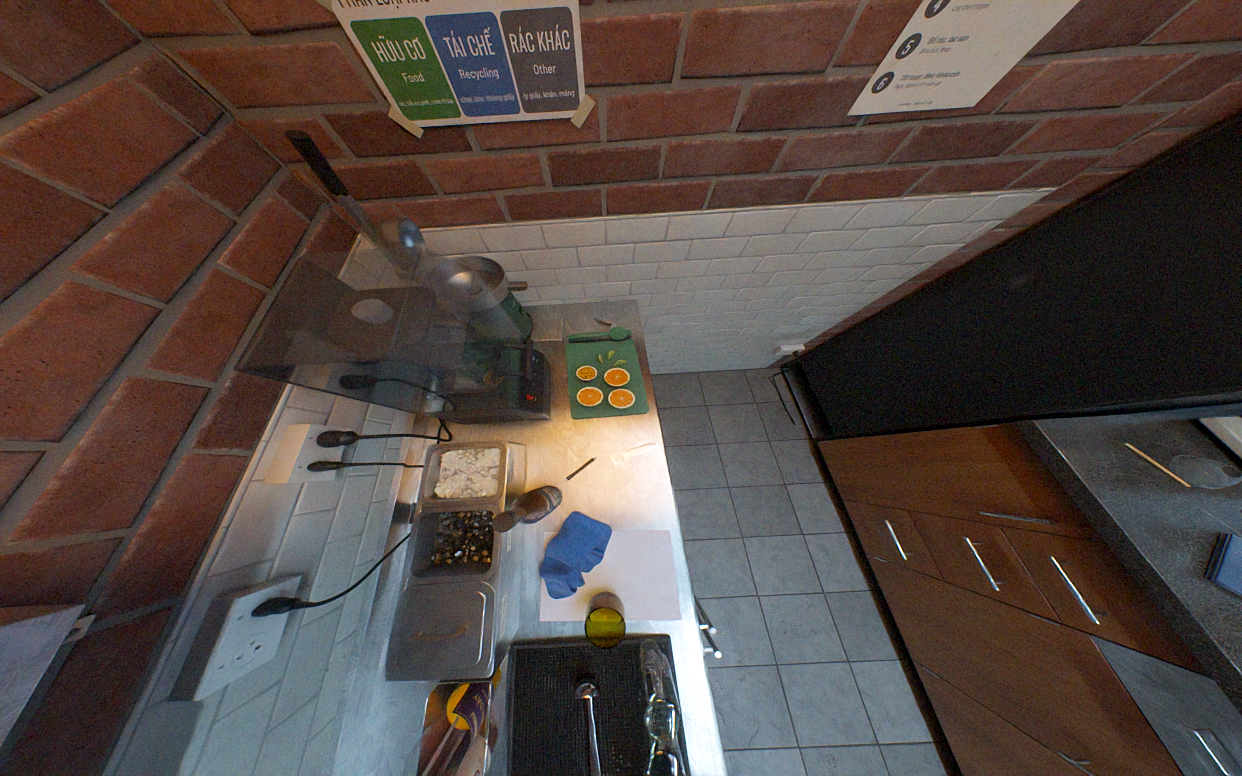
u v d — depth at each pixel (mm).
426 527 551
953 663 933
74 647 260
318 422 496
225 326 387
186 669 318
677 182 552
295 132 361
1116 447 653
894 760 1027
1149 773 592
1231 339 489
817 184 572
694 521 1401
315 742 443
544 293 881
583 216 617
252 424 405
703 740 483
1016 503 749
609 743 483
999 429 767
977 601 853
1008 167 557
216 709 342
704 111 440
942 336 902
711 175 541
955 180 578
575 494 670
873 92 425
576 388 784
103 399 288
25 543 244
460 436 745
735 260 778
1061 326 667
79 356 276
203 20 328
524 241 674
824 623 1208
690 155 502
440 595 477
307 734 433
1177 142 525
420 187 533
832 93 425
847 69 401
